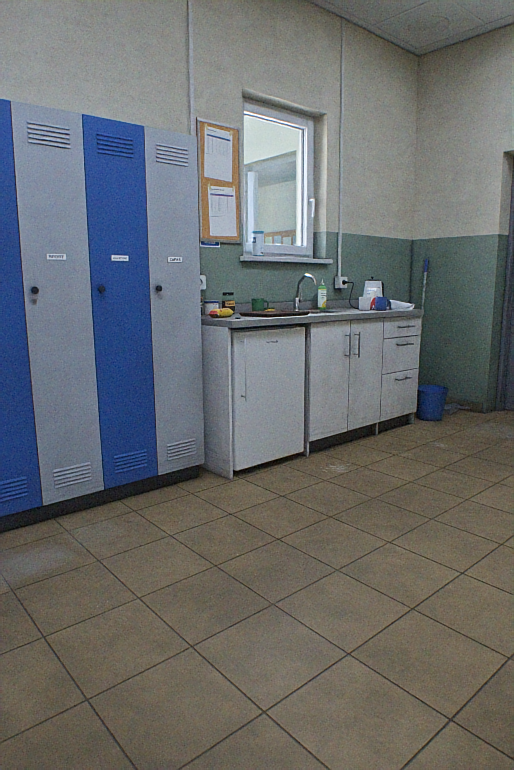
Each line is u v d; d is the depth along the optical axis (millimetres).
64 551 2103
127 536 2234
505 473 2941
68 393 2330
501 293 4206
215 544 2164
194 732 1231
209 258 3254
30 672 1424
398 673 1420
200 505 2553
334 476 2929
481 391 4314
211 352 2862
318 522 2365
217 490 2740
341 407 3389
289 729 1239
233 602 1761
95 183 2271
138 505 2554
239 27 3146
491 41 3852
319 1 3465
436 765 1130
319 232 3941
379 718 1267
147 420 2616
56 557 2055
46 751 1170
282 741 1204
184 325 2678
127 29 2698
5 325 2114
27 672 1424
